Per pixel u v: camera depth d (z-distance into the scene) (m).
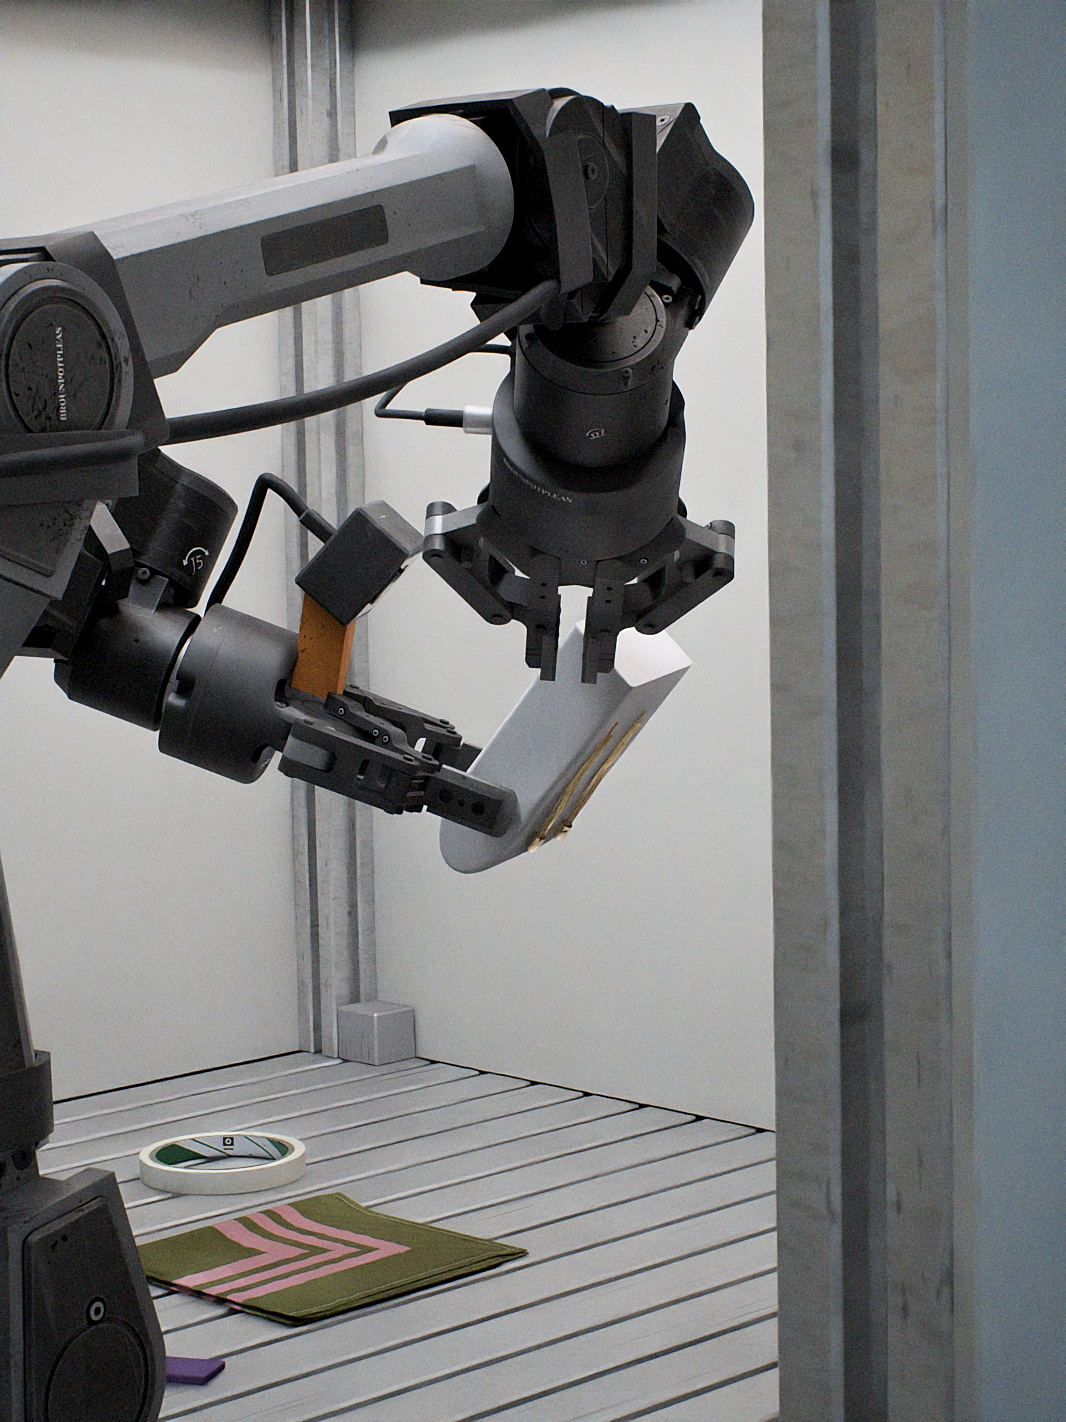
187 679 1.303
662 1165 1.637
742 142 1.668
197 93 1.866
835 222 0.486
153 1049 1.882
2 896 0.794
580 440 1.057
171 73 1.850
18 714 1.794
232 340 1.896
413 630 1.908
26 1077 0.801
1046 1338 0.493
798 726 0.497
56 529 0.780
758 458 1.678
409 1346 1.317
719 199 1.070
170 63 1.849
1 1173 0.801
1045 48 0.473
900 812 0.483
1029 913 0.483
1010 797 0.478
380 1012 1.915
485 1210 1.548
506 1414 1.222
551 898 1.833
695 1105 1.756
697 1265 1.437
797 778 0.498
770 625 0.500
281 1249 1.465
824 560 0.490
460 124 0.964
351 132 1.907
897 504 0.478
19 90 1.770
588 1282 1.415
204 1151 1.673
